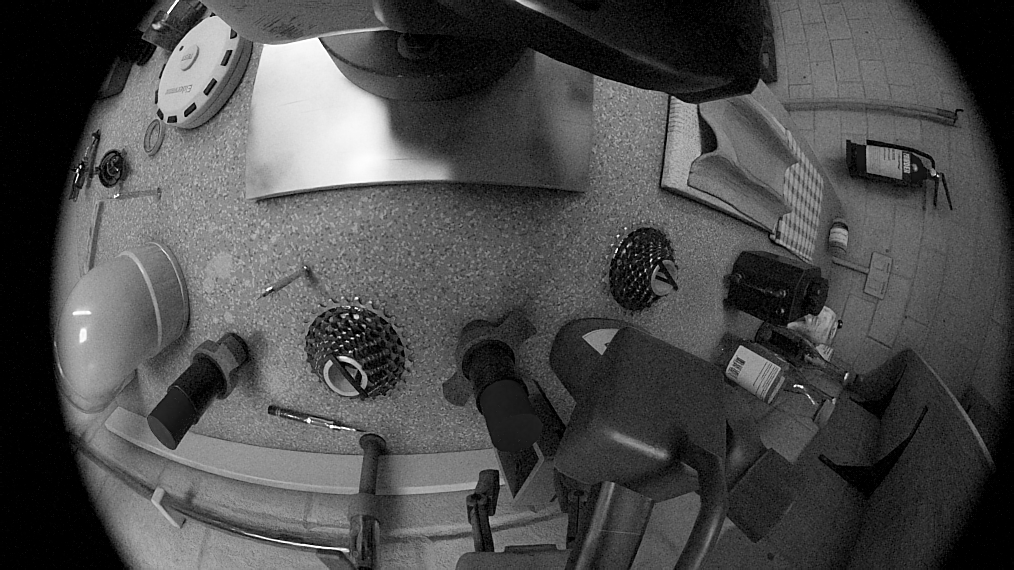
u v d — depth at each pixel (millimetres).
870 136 391
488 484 142
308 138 136
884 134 330
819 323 407
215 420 168
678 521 239
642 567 187
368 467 217
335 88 130
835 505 194
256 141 117
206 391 106
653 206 280
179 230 109
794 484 97
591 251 272
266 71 96
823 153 610
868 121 375
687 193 265
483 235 229
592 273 281
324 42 86
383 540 180
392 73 113
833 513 182
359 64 102
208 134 97
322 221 175
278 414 195
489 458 300
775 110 308
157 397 117
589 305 293
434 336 244
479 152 189
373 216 191
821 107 549
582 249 267
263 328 177
